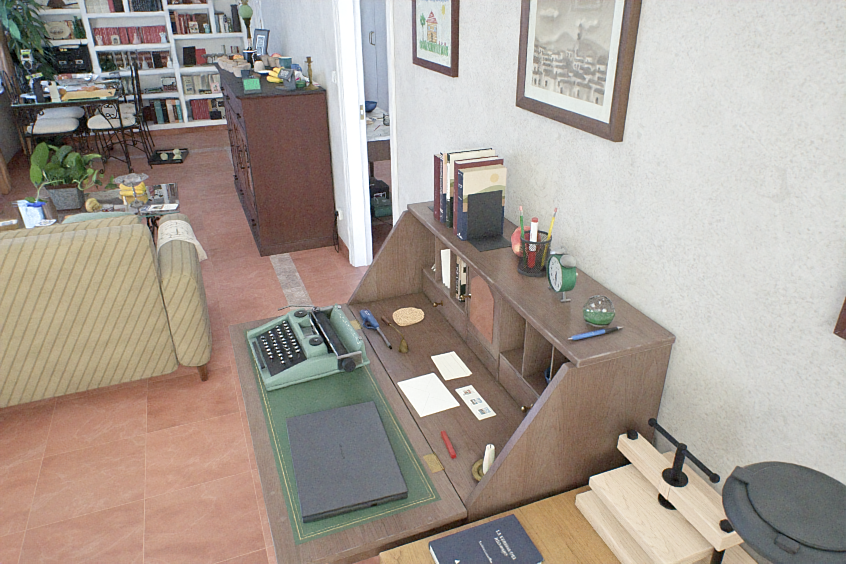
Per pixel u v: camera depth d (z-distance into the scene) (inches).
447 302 78.26
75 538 85.78
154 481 95.31
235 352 73.54
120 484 94.81
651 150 51.61
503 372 65.95
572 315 54.63
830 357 39.57
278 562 47.22
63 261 98.14
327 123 165.86
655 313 54.68
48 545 84.76
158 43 287.14
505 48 71.16
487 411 62.96
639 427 55.25
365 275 82.90
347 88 143.75
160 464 98.62
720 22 43.02
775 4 38.93
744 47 41.57
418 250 83.90
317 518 50.47
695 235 48.63
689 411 52.75
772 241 42.13
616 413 53.20
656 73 49.56
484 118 79.14
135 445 102.66
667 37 47.82
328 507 50.69
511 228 73.31
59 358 104.29
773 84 40.02
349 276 159.25
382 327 78.23
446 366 70.22
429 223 75.01
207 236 184.50
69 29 273.70
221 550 83.77
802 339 41.26
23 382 103.79
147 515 89.32
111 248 100.12
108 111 255.78
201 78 311.58
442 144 93.65
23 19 259.04
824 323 39.55
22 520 88.70
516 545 47.17
